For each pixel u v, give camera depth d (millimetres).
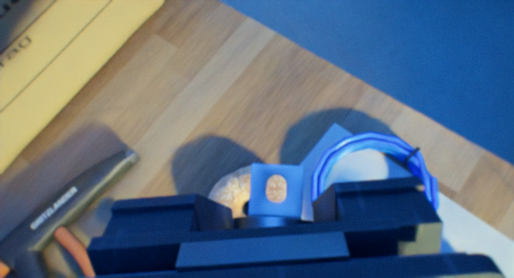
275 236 102
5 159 453
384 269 89
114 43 488
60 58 440
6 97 415
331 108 435
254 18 1606
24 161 466
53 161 461
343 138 401
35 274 393
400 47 1466
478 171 389
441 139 406
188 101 464
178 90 471
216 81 468
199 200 129
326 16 1560
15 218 442
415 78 1414
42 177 455
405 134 413
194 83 471
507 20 1444
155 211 123
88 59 470
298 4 1600
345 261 92
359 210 113
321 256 95
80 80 477
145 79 483
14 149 457
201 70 476
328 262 95
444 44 1445
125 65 495
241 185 393
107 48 484
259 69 465
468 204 380
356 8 1554
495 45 1416
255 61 470
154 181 434
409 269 88
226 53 480
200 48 488
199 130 448
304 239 100
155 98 471
